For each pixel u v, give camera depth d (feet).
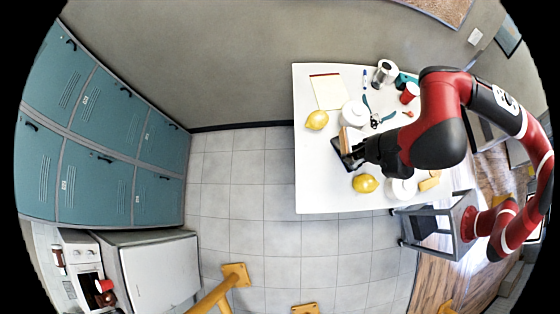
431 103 0.623
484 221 1.112
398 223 3.893
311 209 1.947
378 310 3.242
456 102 0.523
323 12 1.540
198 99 3.417
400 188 1.601
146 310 1.614
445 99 0.551
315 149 2.117
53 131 0.638
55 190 0.704
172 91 2.973
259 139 4.865
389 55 2.072
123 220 2.235
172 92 3.006
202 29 1.694
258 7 1.483
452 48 1.340
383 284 3.483
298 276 3.849
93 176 1.609
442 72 0.566
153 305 1.863
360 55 2.221
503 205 0.716
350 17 1.549
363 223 4.028
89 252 1.135
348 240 3.964
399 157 0.868
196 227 4.406
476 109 0.534
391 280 3.476
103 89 1.631
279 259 4.014
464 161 3.966
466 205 1.648
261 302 3.712
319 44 2.113
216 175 4.729
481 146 3.374
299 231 4.155
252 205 4.429
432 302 2.866
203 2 1.258
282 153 4.697
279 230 4.207
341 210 1.908
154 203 3.279
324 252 3.953
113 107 1.994
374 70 2.360
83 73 1.017
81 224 1.168
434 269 3.271
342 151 1.624
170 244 3.033
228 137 4.985
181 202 4.406
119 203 2.202
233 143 4.918
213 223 4.397
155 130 3.364
